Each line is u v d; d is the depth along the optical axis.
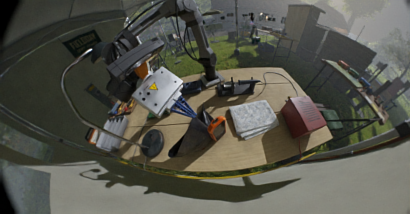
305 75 1.521
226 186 0.454
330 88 1.145
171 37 2.904
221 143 0.308
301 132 0.213
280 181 0.309
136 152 0.317
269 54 2.337
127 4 0.731
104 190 0.115
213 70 0.463
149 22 0.126
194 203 0.230
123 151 0.323
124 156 0.305
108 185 0.154
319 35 1.142
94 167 0.244
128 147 0.336
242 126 0.316
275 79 0.470
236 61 2.125
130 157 0.302
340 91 1.004
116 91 0.134
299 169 0.376
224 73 0.564
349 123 0.623
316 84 1.293
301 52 2.053
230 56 2.420
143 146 0.273
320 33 1.082
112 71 0.075
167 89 0.195
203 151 0.299
